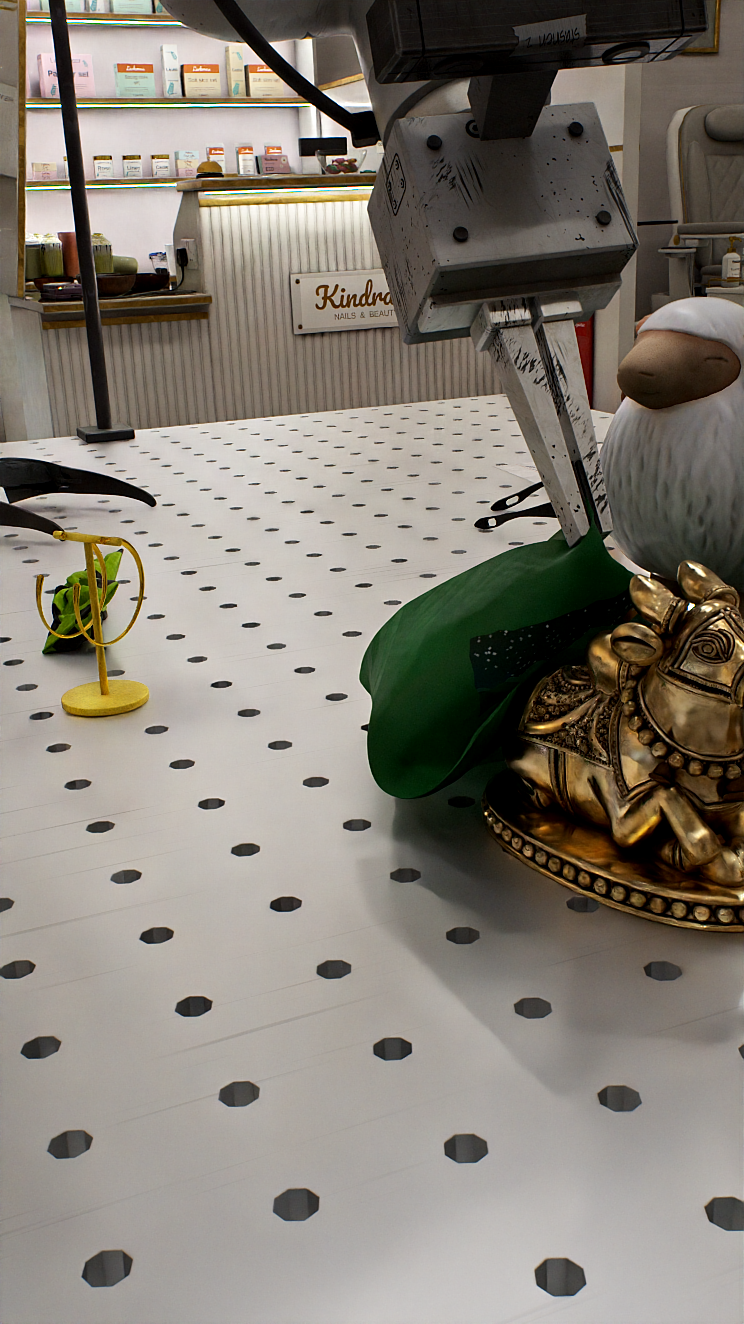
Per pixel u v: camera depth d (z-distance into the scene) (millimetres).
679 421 651
